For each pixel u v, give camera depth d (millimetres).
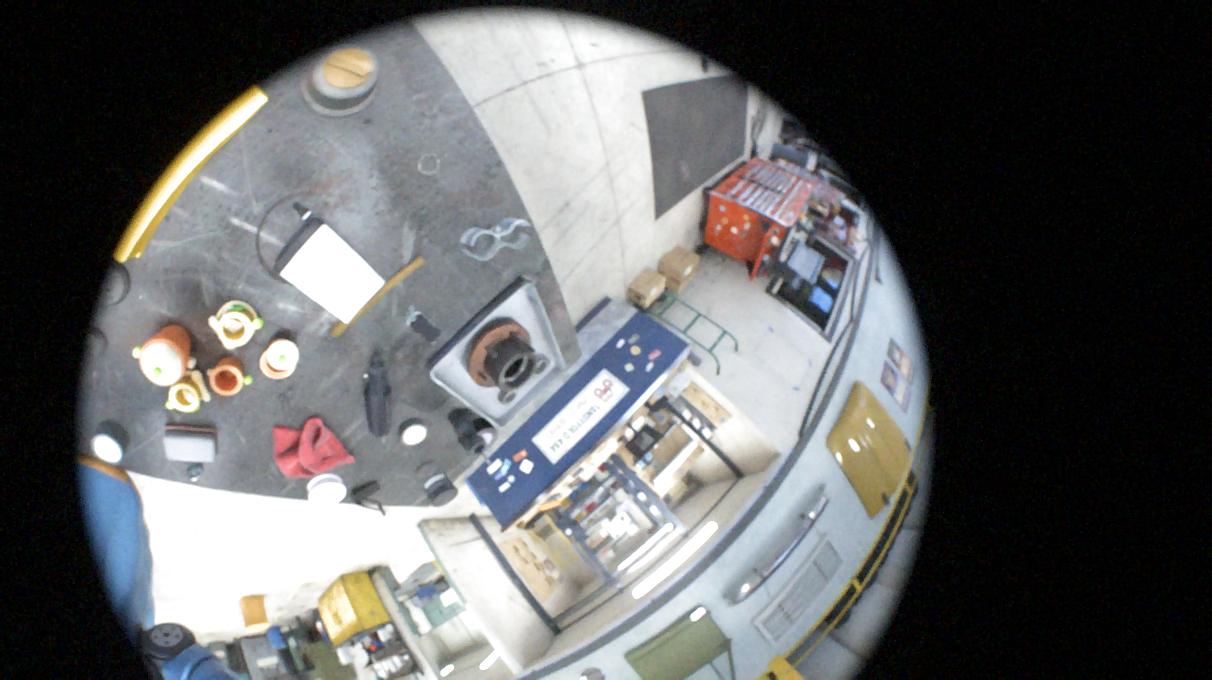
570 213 1279
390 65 99
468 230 368
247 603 1797
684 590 1787
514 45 327
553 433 2018
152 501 675
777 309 1839
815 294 2454
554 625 3064
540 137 799
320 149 156
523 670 2160
